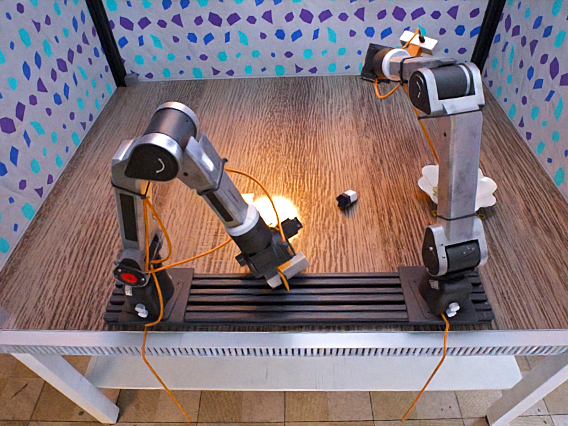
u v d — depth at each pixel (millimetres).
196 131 516
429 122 1228
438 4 1275
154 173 474
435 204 976
